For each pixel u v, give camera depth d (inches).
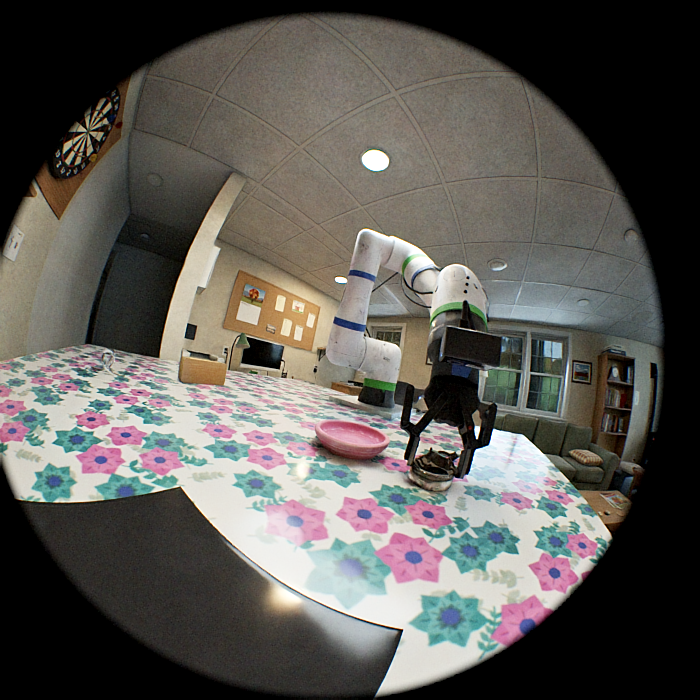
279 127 21.51
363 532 4.44
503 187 20.42
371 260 24.07
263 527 4.04
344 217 50.64
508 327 81.81
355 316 26.02
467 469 6.80
